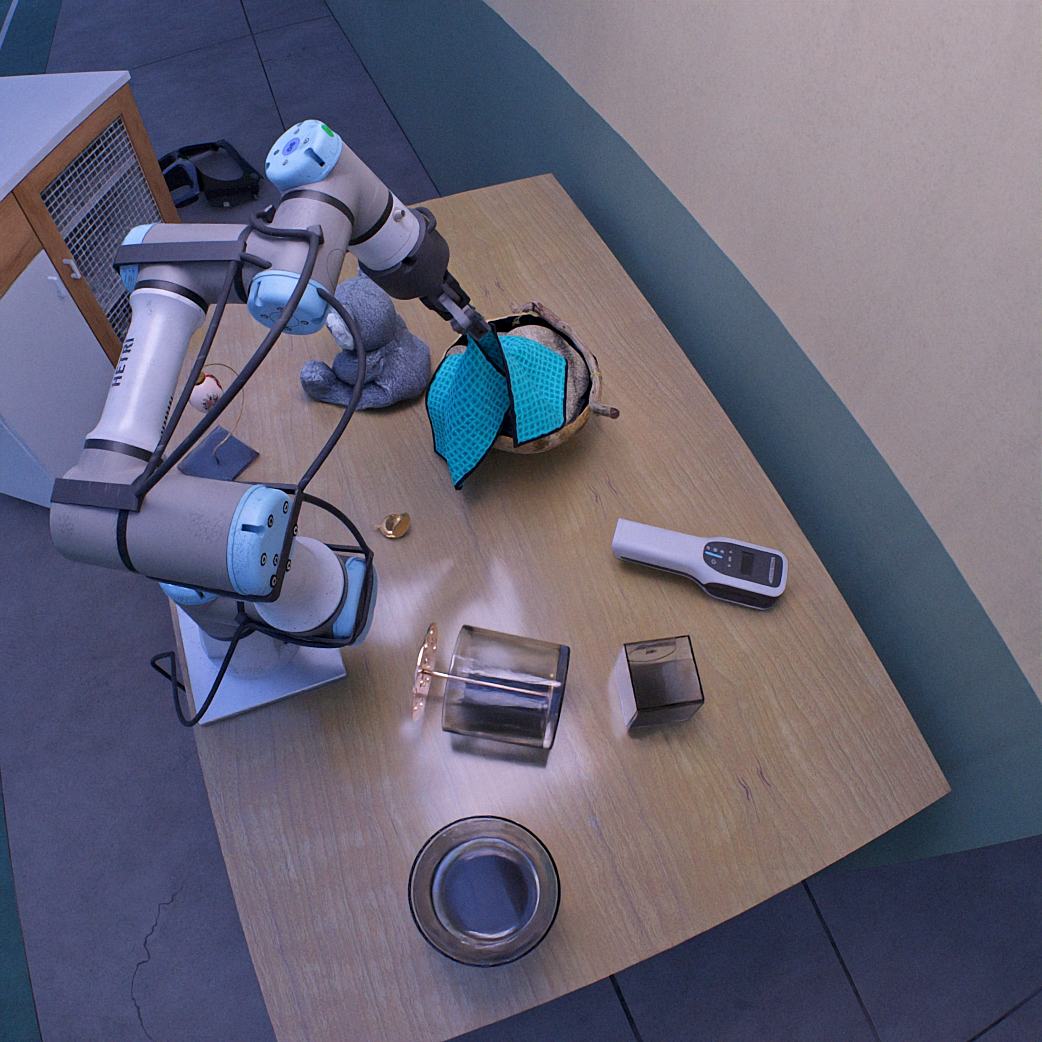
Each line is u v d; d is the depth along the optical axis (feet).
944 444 2.300
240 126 9.027
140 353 1.622
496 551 3.053
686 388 3.500
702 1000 4.121
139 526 1.483
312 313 1.666
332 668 2.752
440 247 2.079
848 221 2.369
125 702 5.089
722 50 2.615
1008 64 1.512
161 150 8.818
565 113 4.233
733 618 2.902
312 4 11.285
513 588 2.969
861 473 2.809
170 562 1.498
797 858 2.424
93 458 1.543
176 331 1.678
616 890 2.387
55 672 5.186
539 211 4.190
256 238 1.649
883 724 2.667
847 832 2.463
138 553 1.500
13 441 4.604
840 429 2.852
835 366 2.746
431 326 3.699
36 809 4.643
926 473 2.434
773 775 2.582
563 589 2.967
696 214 3.312
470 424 2.738
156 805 4.716
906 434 2.475
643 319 3.733
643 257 3.996
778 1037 3.974
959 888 4.391
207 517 1.478
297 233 1.621
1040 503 1.955
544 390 2.990
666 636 2.865
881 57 1.903
